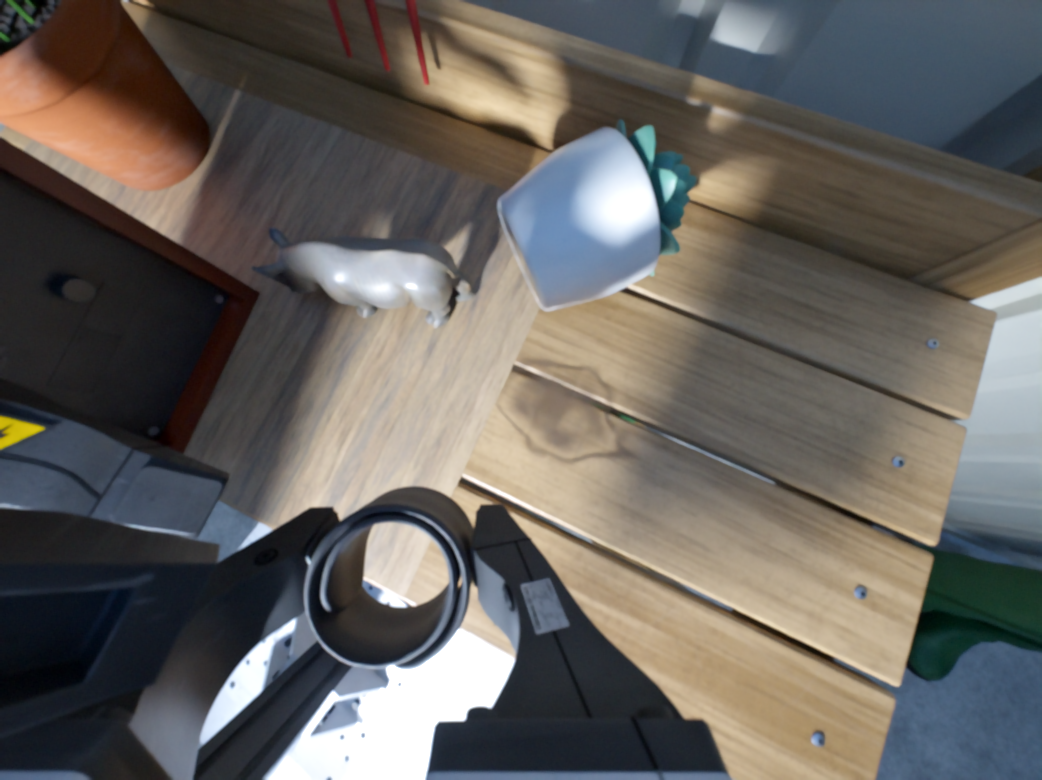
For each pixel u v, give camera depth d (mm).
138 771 57
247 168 267
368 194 259
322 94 277
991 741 844
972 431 469
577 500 217
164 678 73
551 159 174
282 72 283
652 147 158
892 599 200
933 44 179
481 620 207
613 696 64
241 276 252
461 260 246
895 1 172
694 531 210
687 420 222
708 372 226
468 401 229
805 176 203
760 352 227
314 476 225
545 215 167
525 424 226
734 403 222
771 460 215
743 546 208
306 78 281
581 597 207
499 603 95
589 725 53
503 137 263
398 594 212
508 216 175
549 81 216
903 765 844
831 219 220
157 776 60
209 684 85
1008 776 831
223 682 89
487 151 262
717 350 228
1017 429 426
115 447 94
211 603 85
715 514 212
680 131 210
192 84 284
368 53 253
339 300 208
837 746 189
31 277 150
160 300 200
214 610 86
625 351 231
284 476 226
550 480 219
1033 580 648
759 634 200
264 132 272
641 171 158
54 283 157
